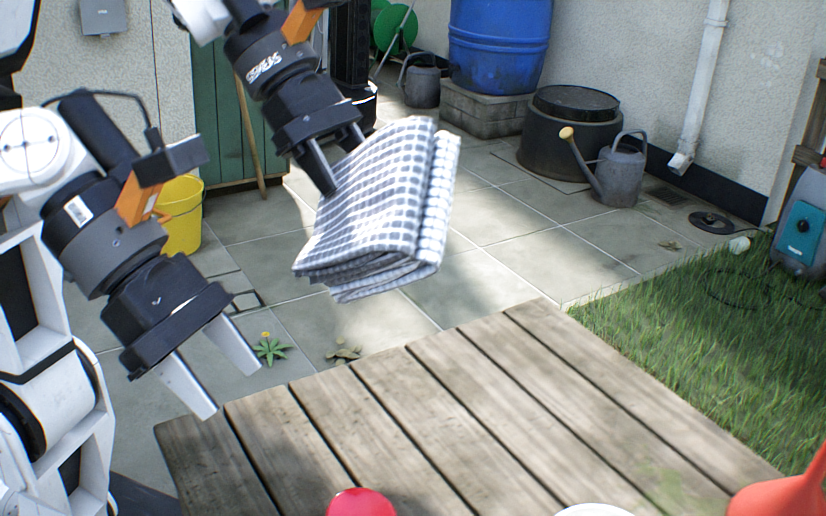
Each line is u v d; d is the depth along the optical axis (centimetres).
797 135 281.4
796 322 227.8
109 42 223.5
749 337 218.5
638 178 302.1
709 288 244.1
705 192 320.2
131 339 51.9
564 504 63.4
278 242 260.4
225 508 60.5
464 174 331.1
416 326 216.6
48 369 83.9
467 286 239.7
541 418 74.0
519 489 64.8
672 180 336.3
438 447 69.5
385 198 61.5
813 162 267.8
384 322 217.6
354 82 365.3
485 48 353.0
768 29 271.3
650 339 213.0
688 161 314.4
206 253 249.9
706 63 291.0
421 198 60.6
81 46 218.7
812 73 265.8
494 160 350.6
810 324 225.3
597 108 319.7
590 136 318.4
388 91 454.4
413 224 59.0
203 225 269.5
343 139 76.4
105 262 50.6
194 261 244.3
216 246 255.0
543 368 82.0
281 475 64.7
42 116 49.4
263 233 266.3
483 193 312.2
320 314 219.5
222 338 58.5
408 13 465.1
